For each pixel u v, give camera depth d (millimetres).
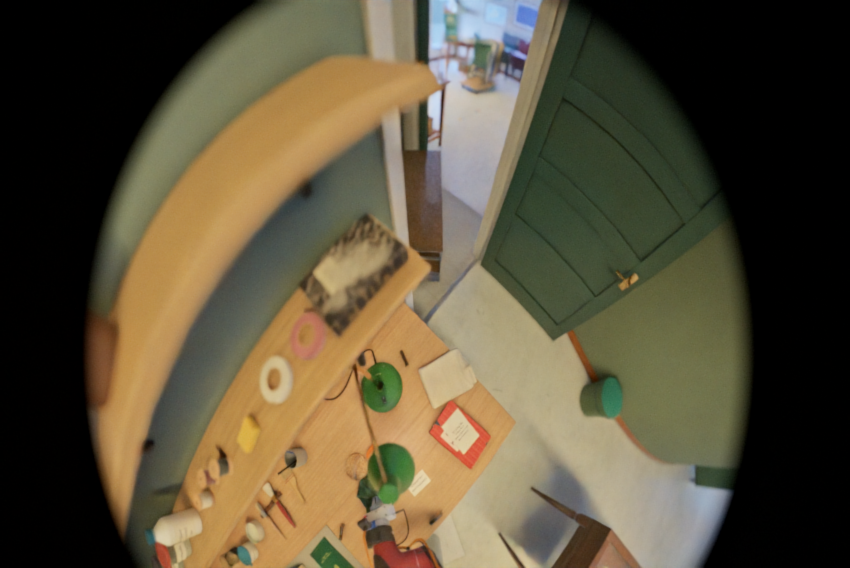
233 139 115
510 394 1718
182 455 306
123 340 74
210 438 359
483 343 1813
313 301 371
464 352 1799
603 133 498
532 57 474
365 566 694
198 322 246
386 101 120
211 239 88
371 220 407
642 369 1090
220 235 92
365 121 123
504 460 1606
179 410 266
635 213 602
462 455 763
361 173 367
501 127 2583
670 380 857
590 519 795
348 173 344
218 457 350
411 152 1779
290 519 708
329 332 407
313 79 133
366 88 113
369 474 524
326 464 789
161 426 228
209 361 303
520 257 1508
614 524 1378
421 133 1787
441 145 2407
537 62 475
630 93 281
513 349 1798
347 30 136
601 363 1511
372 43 167
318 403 390
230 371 370
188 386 272
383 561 507
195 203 96
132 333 75
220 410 374
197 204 95
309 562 686
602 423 1625
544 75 509
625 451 1543
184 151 101
